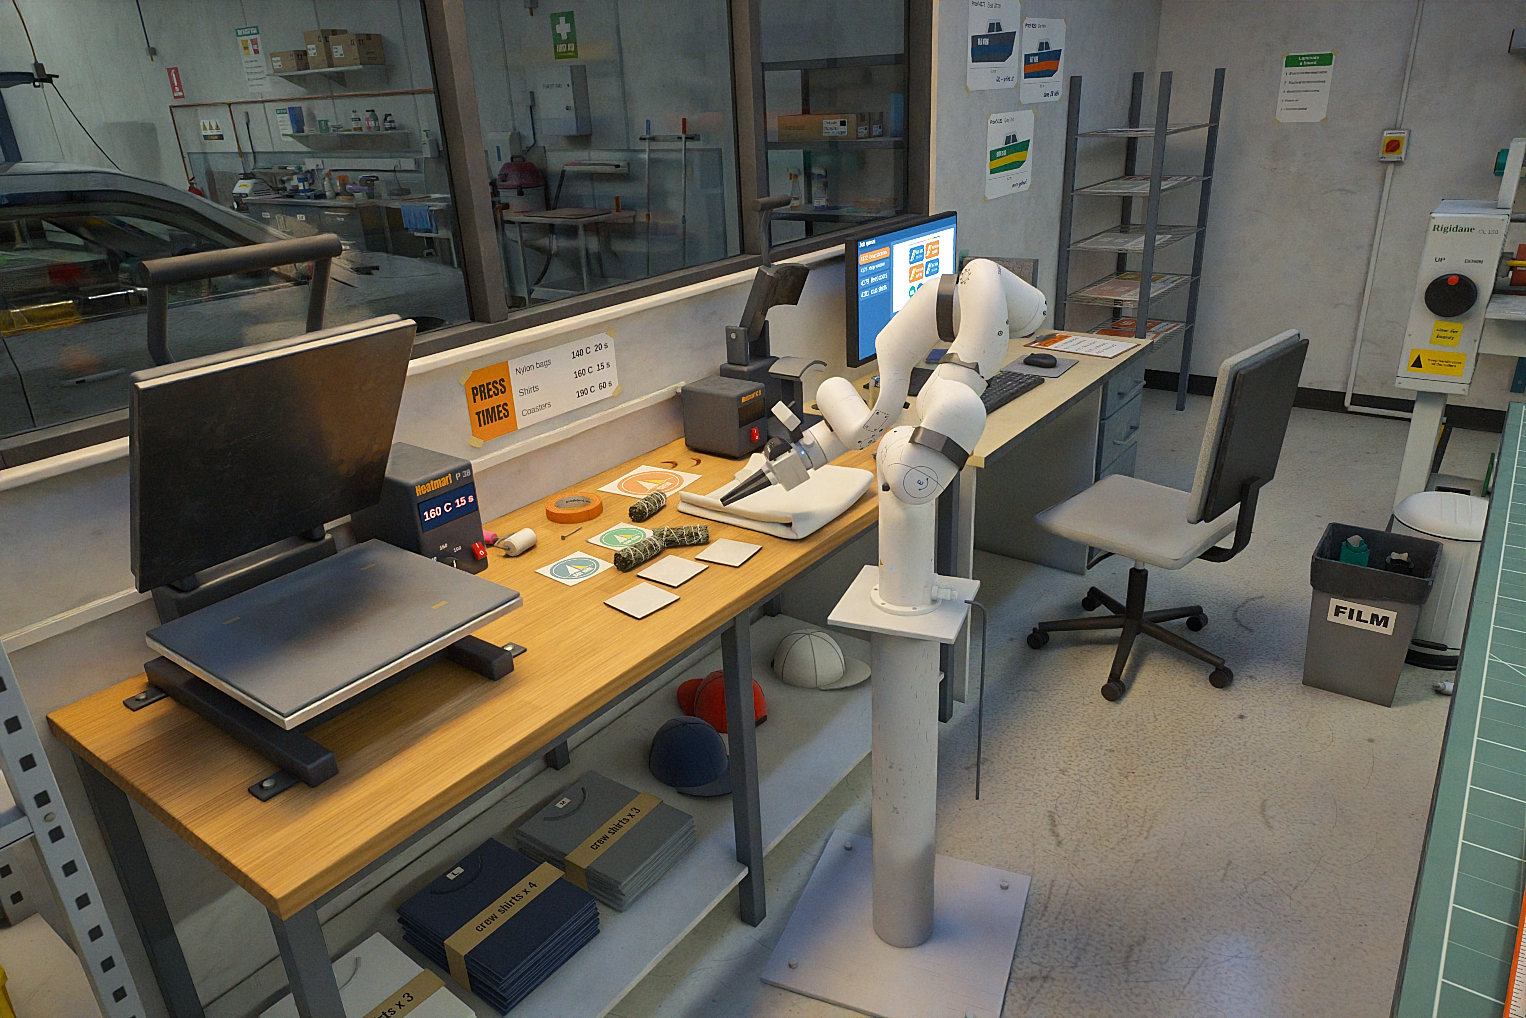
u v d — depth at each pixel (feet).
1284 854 7.241
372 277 14.418
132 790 4.387
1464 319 10.274
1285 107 15.280
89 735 4.719
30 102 41.926
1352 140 14.920
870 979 6.347
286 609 4.856
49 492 4.741
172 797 4.260
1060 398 9.549
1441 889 3.044
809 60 18.153
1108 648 9.930
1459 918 2.939
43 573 4.787
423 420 6.332
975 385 5.195
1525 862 3.129
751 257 8.819
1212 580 11.139
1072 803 7.851
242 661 4.415
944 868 7.209
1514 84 13.617
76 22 37.231
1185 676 9.412
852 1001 6.201
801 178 20.819
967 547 8.578
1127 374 11.021
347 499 5.228
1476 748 3.652
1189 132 16.191
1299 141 15.326
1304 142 15.292
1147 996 6.187
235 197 32.682
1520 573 4.857
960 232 11.778
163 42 34.041
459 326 6.676
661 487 7.333
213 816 4.132
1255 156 15.746
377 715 4.762
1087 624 9.783
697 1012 6.230
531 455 7.110
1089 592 10.584
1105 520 9.035
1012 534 11.774
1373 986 6.179
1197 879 7.057
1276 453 8.792
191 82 33.823
